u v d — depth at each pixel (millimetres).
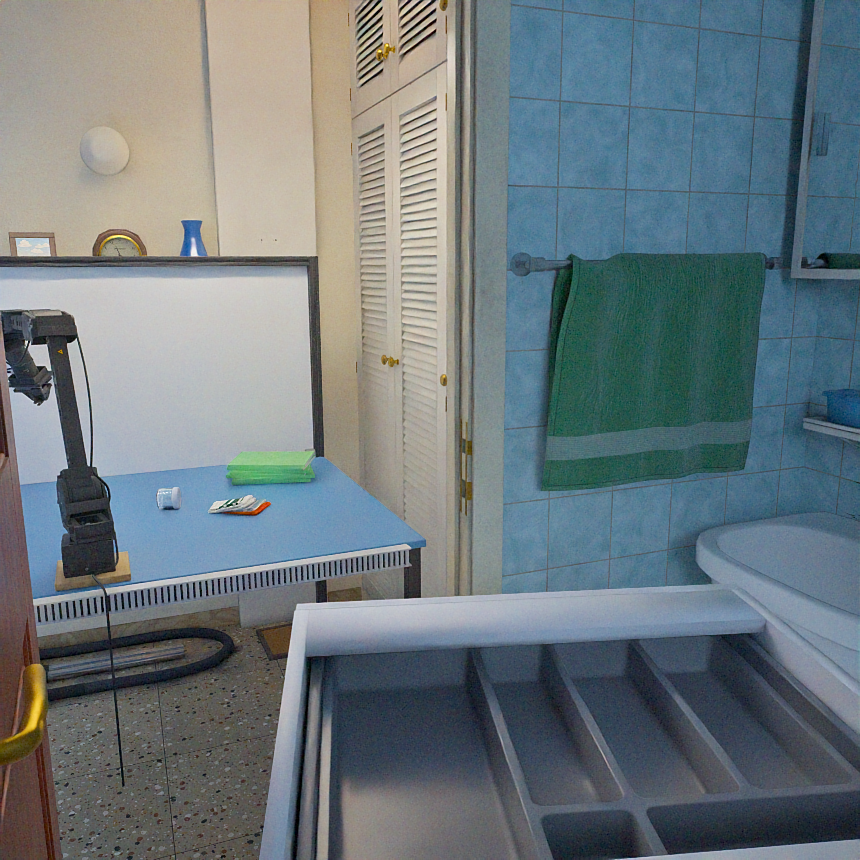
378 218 2702
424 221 2297
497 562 1546
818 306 1741
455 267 1452
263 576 1664
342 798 807
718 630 969
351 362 3035
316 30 2763
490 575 1546
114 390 2366
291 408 2588
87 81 2537
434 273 2237
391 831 760
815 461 1782
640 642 1042
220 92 2632
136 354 2371
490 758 864
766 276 1672
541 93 1409
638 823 701
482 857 726
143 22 2564
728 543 1623
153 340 2382
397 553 1778
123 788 2091
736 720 942
